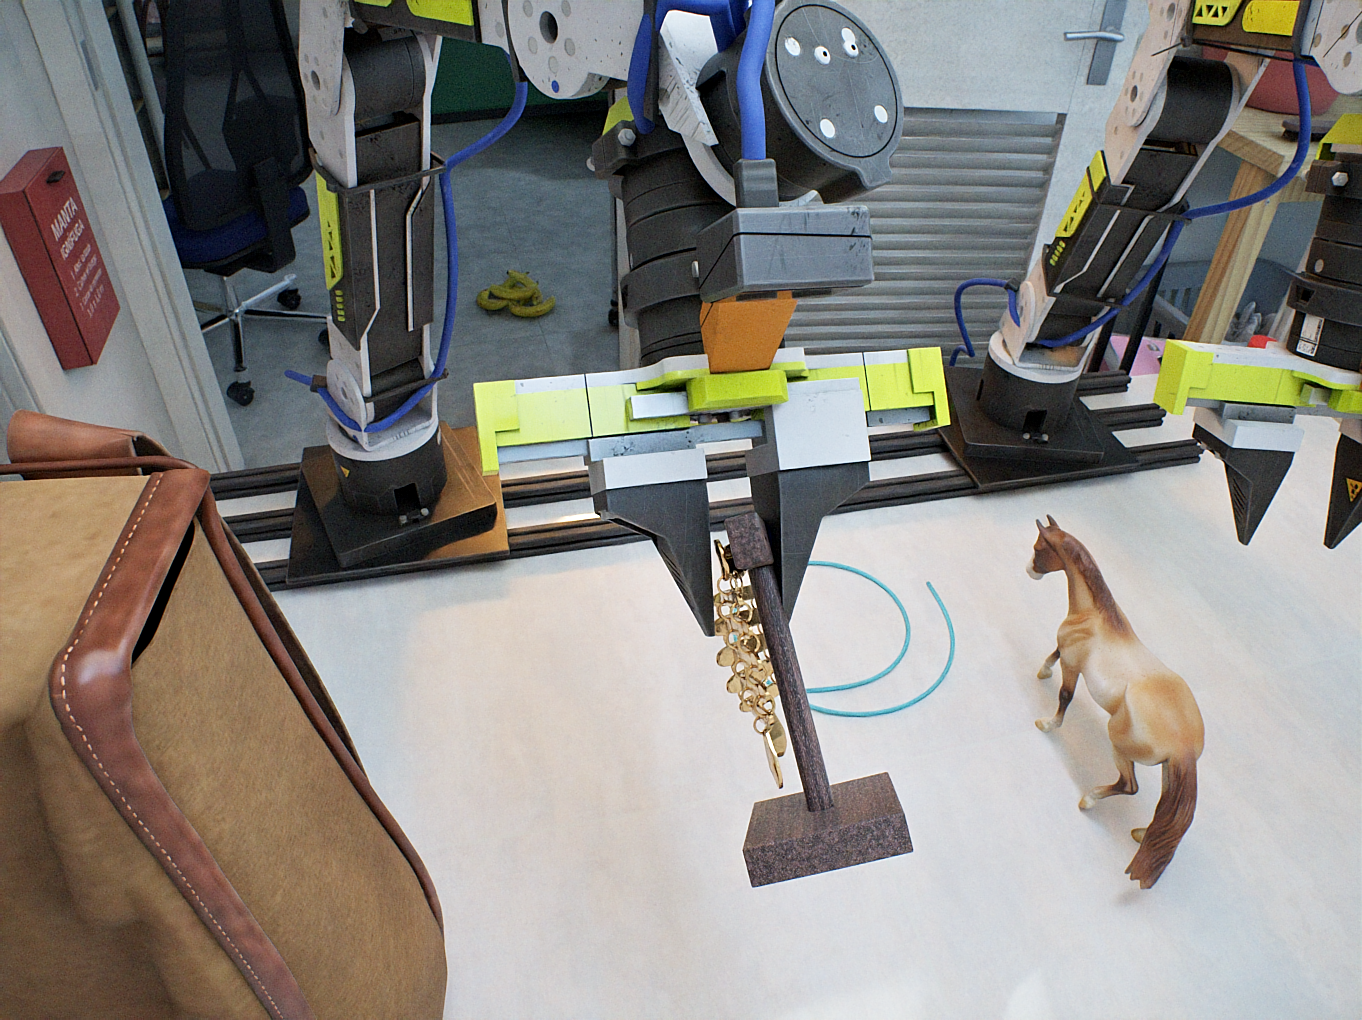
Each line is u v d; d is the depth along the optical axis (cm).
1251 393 41.5
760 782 63.3
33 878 24.9
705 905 56.4
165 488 27.9
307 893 33.3
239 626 31.0
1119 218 67.3
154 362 171.9
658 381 33.4
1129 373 154.5
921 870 58.2
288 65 211.8
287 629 40.5
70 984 27.6
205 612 28.5
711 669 71.0
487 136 55.7
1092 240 69.3
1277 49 42.2
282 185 217.9
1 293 117.7
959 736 66.4
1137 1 154.3
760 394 32.8
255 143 209.6
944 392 36.8
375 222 58.0
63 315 132.3
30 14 128.7
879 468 90.5
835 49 28.7
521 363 253.4
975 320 200.3
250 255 234.0
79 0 133.6
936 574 79.3
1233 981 51.9
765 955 53.9
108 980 28.0
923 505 86.3
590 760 64.5
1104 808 61.6
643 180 33.8
